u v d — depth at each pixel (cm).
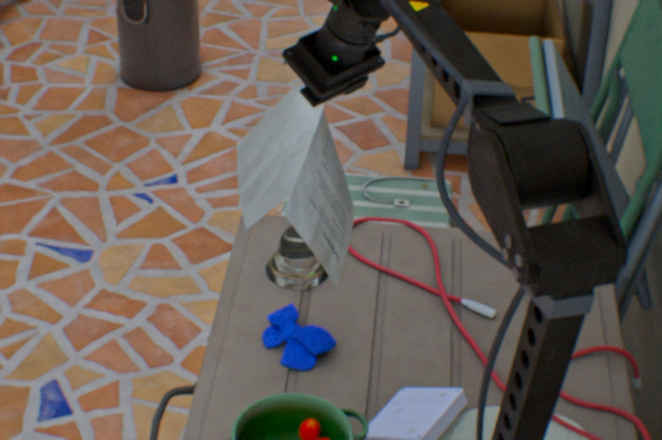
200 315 257.5
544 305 92.6
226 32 370.9
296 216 140.9
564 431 147.4
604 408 153.3
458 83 101.8
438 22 111.0
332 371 159.0
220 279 268.1
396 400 151.8
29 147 312.3
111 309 258.3
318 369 159.2
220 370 158.5
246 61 354.8
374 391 156.4
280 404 145.5
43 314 256.2
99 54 356.8
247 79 345.7
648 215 188.0
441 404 146.7
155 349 248.0
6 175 301.2
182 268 271.3
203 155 310.9
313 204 144.4
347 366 159.9
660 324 205.1
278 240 183.1
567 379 158.6
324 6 388.0
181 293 263.6
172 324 254.8
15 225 283.1
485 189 94.8
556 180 93.0
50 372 241.2
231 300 171.3
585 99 292.4
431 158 312.8
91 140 315.9
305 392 155.5
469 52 106.8
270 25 375.4
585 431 145.8
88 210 289.1
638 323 224.2
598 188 93.0
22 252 274.3
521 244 89.6
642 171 231.1
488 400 155.0
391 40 368.8
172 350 248.1
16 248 275.5
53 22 374.6
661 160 182.1
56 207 290.0
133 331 252.5
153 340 250.5
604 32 282.4
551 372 98.0
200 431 149.5
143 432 227.9
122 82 342.6
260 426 145.7
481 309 168.9
